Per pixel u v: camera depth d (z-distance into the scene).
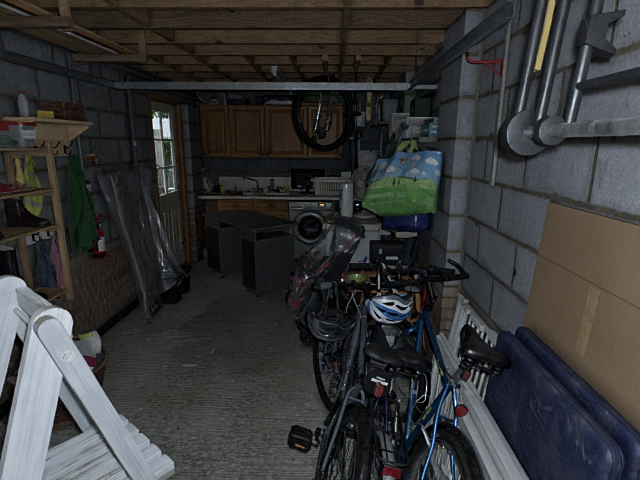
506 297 1.853
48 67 2.466
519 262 1.730
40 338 0.809
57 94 2.863
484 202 2.136
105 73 3.461
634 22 1.087
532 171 1.629
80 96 3.124
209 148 5.714
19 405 0.822
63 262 2.542
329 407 2.471
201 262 5.609
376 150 5.582
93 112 3.296
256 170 6.081
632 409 1.014
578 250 1.281
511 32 1.840
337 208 5.582
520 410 1.330
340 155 5.653
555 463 1.114
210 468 2.054
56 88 2.852
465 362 1.404
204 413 2.473
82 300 3.186
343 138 3.786
